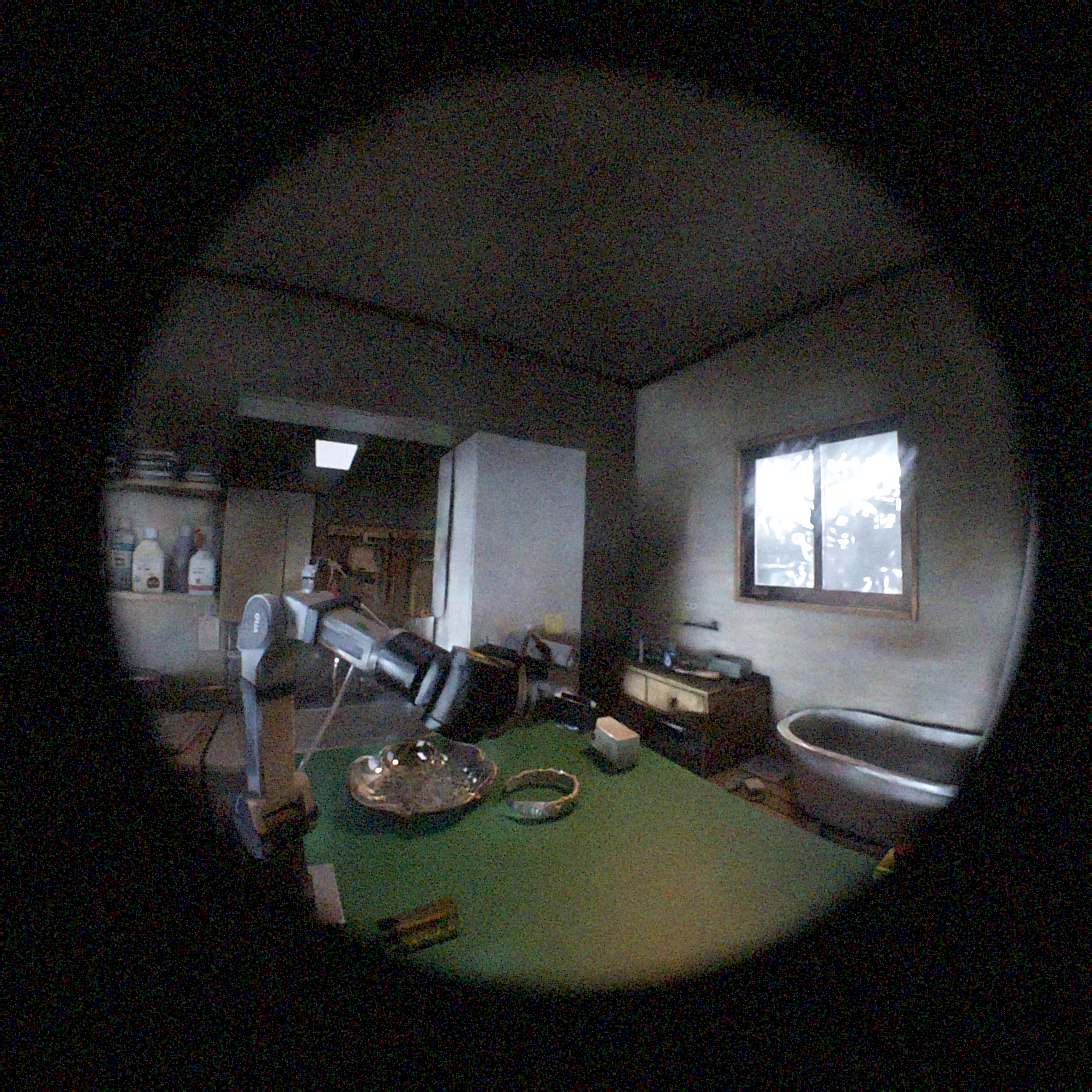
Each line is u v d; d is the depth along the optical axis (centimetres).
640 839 68.2
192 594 116.0
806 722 121.7
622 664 175.9
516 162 97.1
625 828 71.5
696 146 89.3
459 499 154.9
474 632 136.3
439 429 158.8
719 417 188.2
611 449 229.0
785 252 124.4
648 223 117.8
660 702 155.5
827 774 96.2
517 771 91.9
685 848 65.4
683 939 45.4
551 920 49.4
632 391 239.5
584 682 212.3
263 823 41.6
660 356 204.2
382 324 165.9
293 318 147.3
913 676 114.9
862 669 128.7
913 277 117.5
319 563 135.0
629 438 236.5
